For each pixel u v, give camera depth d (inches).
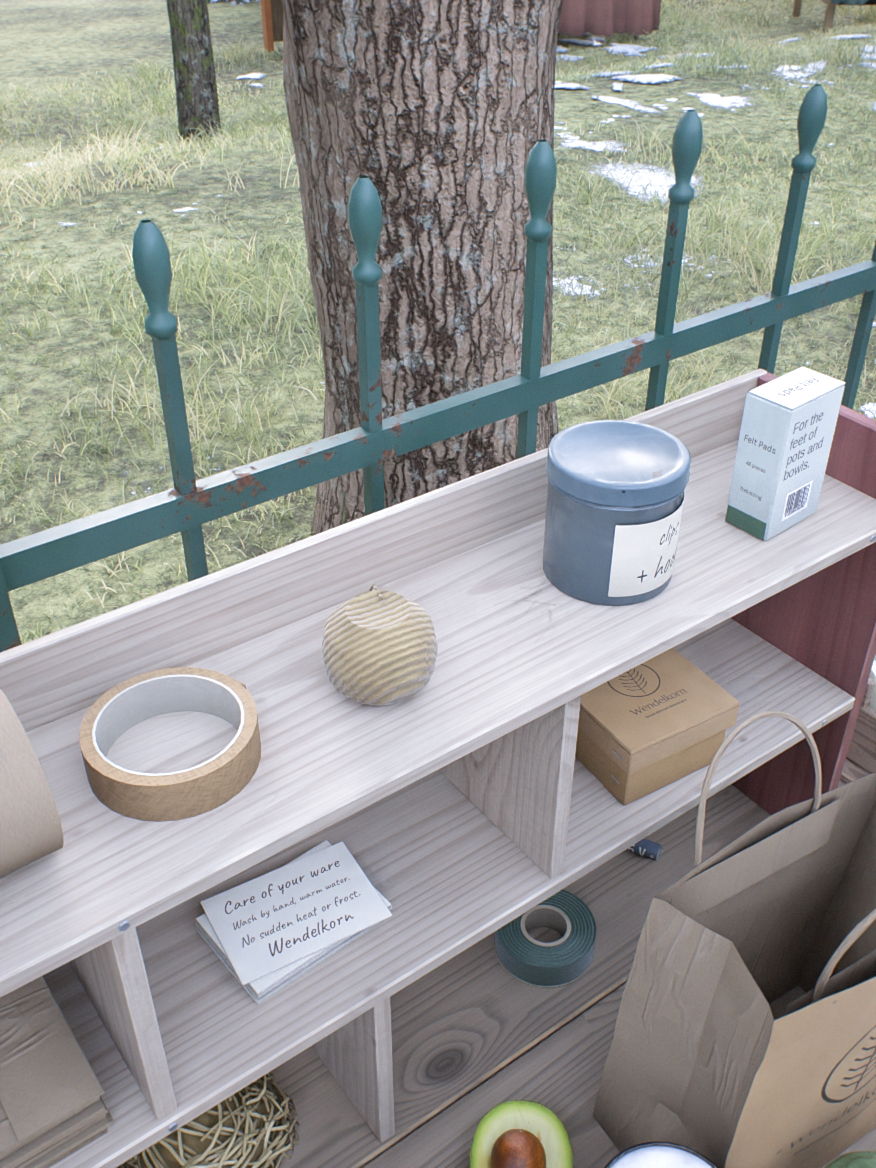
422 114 82.84
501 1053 33.38
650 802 32.08
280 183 213.26
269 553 26.61
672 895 26.97
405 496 101.46
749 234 183.40
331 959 27.83
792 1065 25.18
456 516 29.49
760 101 269.61
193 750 24.11
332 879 29.17
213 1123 30.33
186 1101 24.86
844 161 227.28
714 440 34.75
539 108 86.87
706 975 26.21
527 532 31.01
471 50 81.03
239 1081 25.35
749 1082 25.01
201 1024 26.38
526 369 45.20
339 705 25.28
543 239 42.04
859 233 189.62
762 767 40.44
